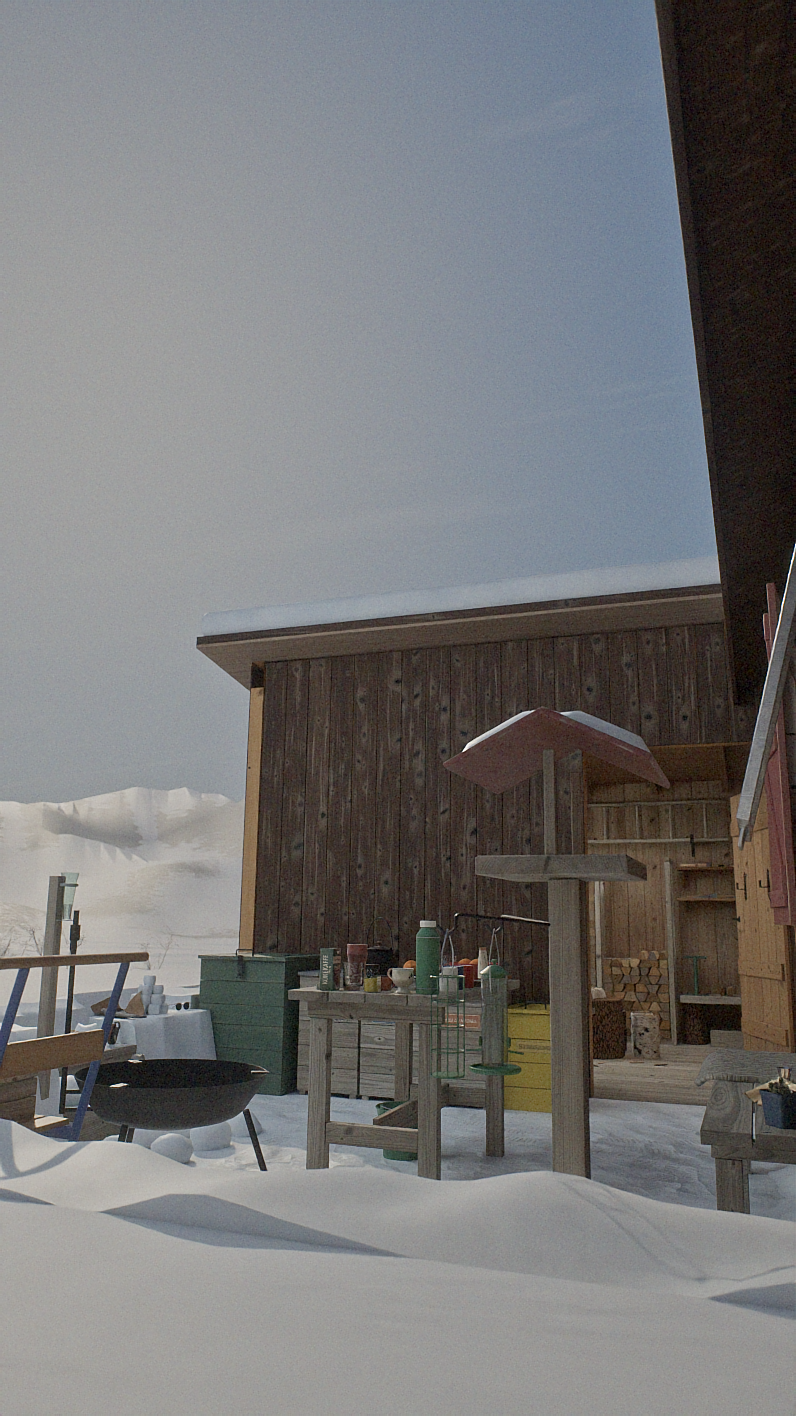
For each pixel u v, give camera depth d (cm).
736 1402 87.0
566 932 210.5
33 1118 261.8
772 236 193.1
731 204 180.1
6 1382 87.9
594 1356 96.5
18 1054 229.9
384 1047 528.2
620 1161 398.2
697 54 146.5
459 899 592.3
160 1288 112.7
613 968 815.4
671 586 558.1
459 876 595.2
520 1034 511.6
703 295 202.4
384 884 611.6
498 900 583.6
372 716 637.9
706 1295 113.2
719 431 259.6
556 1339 100.4
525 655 608.6
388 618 616.5
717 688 562.8
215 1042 555.8
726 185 175.0
